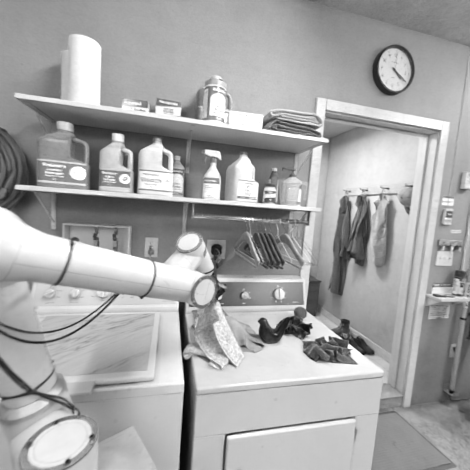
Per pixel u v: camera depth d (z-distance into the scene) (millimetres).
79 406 735
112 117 1174
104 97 1349
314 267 3709
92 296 1257
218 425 807
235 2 1445
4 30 1226
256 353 989
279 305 1436
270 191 1341
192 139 1461
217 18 1433
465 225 1992
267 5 1486
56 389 533
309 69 1582
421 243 1930
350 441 914
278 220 1369
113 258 458
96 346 920
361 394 921
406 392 2013
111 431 763
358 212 2826
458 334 2040
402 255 2385
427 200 1900
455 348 2063
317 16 1559
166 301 1327
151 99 1401
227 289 1384
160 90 1406
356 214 2867
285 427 861
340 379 891
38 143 1088
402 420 1885
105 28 1317
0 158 1187
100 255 441
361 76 1665
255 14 1476
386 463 1543
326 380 878
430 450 1653
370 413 939
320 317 3445
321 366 934
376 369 939
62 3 1266
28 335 485
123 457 648
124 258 477
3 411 490
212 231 1552
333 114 1663
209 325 912
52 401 517
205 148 1492
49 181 1105
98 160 1374
